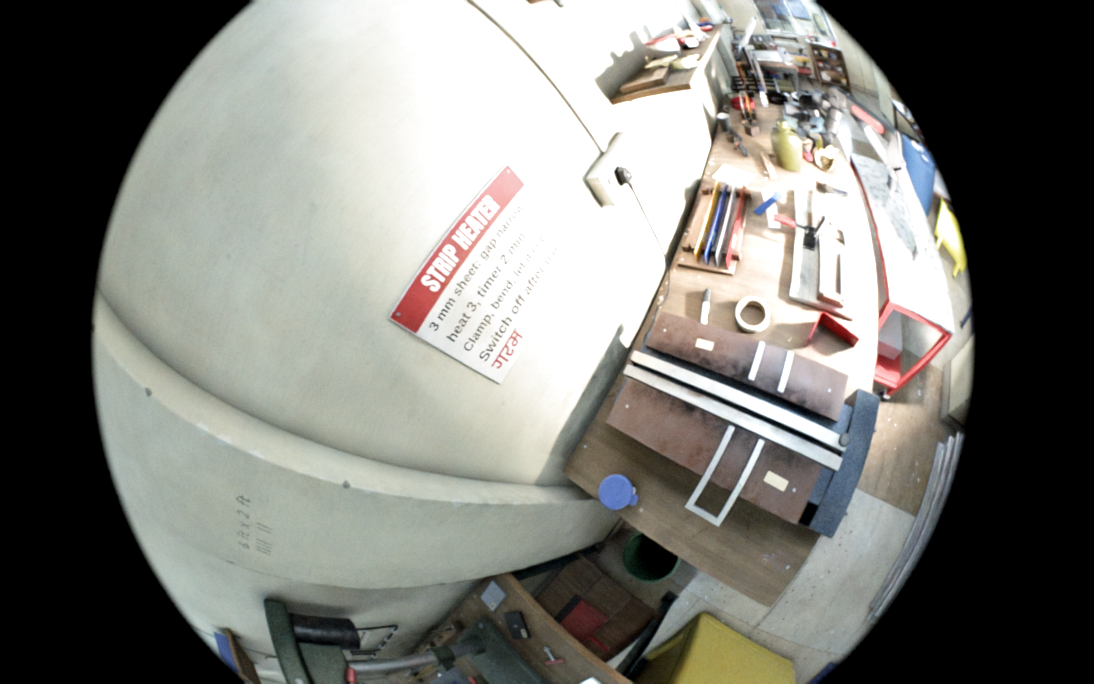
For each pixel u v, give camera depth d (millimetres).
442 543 422
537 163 409
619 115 485
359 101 207
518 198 406
